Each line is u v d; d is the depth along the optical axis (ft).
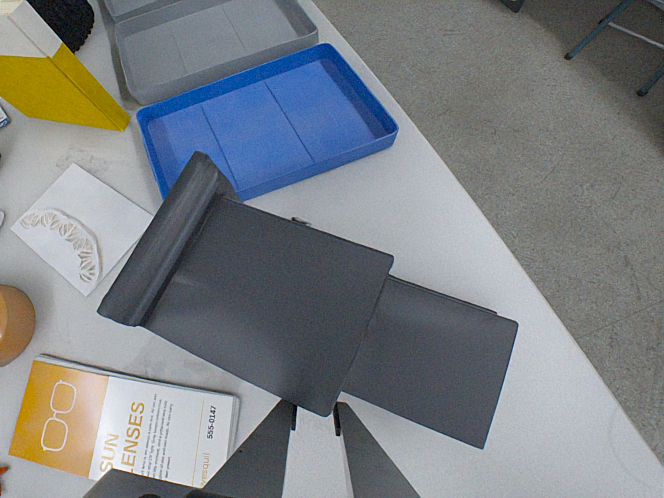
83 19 2.093
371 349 0.793
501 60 4.753
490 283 1.115
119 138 1.738
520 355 0.993
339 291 0.602
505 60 4.740
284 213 1.392
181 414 1.083
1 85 1.622
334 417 0.544
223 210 0.722
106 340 1.273
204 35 1.951
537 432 0.886
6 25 1.146
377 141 1.331
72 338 1.298
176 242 0.660
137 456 1.040
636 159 3.717
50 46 1.254
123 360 1.225
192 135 1.638
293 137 1.531
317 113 1.566
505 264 1.134
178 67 1.868
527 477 0.839
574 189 3.724
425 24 5.336
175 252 0.662
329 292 0.604
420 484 0.885
